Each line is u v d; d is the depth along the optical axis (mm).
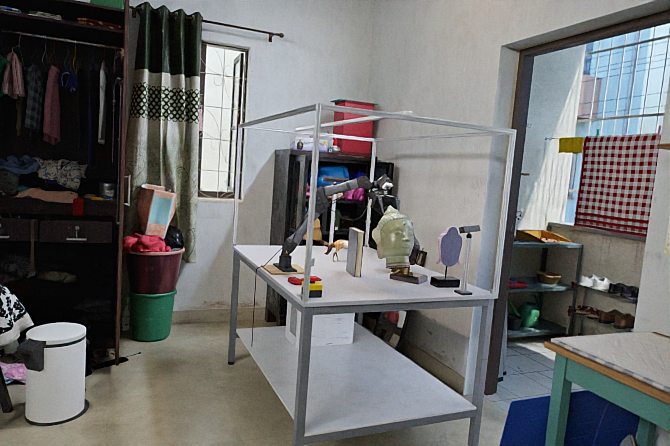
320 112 1864
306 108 1978
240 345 3590
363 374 2665
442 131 3310
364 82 4330
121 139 2879
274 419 2572
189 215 3737
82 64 3458
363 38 4274
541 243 4064
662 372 1443
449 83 3253
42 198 3088
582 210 4037
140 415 2512
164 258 3425
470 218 3018
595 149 3950
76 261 3334
